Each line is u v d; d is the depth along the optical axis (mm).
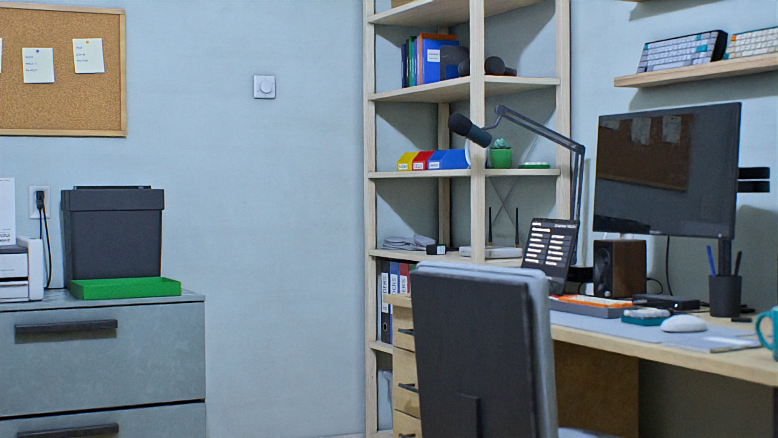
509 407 2238
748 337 2334
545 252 3340
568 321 2610
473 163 3547
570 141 3541
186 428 3538
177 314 3518
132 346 3458
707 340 2235
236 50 4105
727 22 3034
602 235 3564
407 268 4095
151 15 3965
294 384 4234
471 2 3540
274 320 4193
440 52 4071
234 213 4115
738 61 2852
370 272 4304
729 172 2570
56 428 3362
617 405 3193
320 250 4268
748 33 2918
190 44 4029
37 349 3333
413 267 4051
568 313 2773
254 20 4133
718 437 3095
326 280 4282
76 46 3844
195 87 4041
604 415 3173
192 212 4046
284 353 4213
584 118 3641
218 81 4078
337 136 4289
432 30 4459
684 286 3213
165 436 3509
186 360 3533
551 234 3333
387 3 4369
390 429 4414
